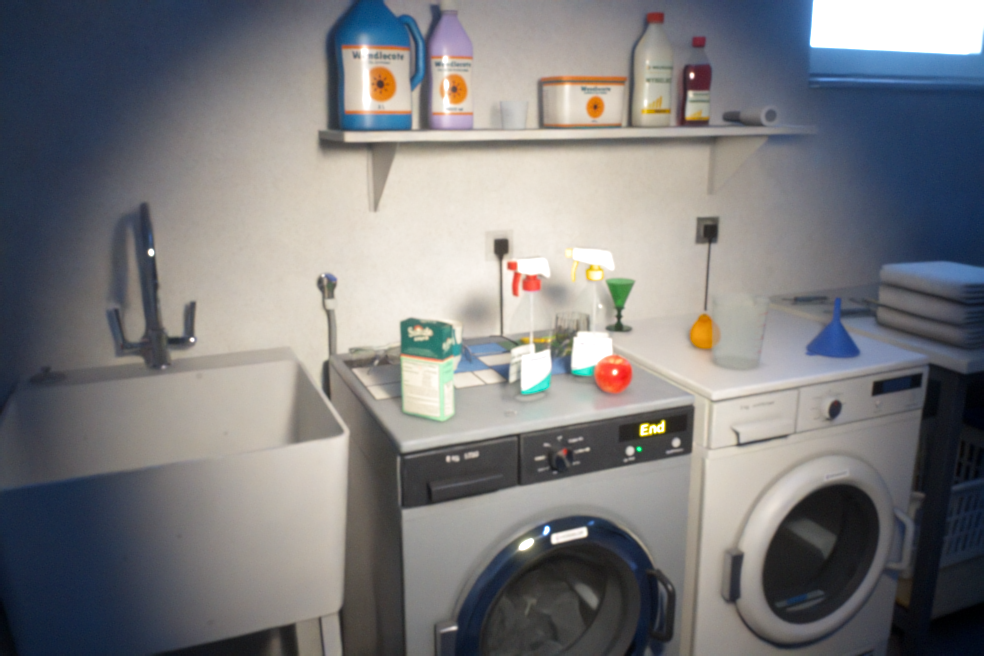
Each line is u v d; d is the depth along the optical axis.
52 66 1.595
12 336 1.672
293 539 1.377
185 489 1.279
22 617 1.234
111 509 1.241
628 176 2.165
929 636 2.203
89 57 1.617
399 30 1.687
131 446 1.689
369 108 1.691
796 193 2.402
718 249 2.335
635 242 2.219
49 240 1.660
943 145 2.598
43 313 1.686
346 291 1.929
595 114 1.881
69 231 1.672
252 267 1.832
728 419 1.637
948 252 2.716
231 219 1.792
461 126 1.788
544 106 1.918
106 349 1.750
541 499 1.505
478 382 1.665
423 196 1.953
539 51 1.988
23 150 1.607
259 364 1.765
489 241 2.047
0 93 1.570
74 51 1.604
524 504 1.493
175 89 1.692
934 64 2.695
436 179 1.956
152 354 1.723
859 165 2.475
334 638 1.478
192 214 1.758
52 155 1.629
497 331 2.112
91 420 1.650
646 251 2.240
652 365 1.796
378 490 1.540
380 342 1.992
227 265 1.810
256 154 1.783
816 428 1.742
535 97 2.011
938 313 1.920
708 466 1.650
